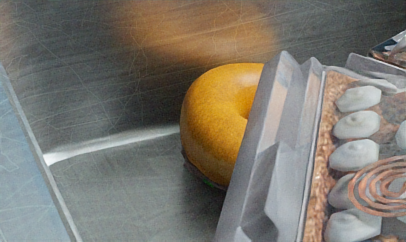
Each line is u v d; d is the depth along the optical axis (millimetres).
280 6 507
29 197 181
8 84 223
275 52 520
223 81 474
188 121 456
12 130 201
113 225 440
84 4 458
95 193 461
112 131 500
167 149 495
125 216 446
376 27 542
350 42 539
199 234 435
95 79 481
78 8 458
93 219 444
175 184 469
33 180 186
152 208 452
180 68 499
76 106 483
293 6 511
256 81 485
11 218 175
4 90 216
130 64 485
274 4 505
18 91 460
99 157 488
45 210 177
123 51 480
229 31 501
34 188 183
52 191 185
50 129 482
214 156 435
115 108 494
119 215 447
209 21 493
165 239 432
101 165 482
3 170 188
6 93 216
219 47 503
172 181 471
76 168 479
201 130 443
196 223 442
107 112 493
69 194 460
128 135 503
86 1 458
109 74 483
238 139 433
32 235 171
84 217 445
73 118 486
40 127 478
